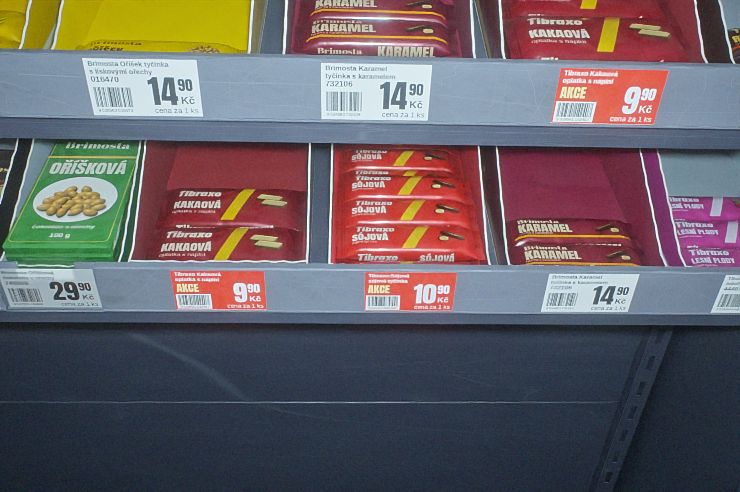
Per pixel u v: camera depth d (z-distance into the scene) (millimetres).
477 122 461
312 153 623
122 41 468
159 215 599
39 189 574
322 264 526
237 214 593
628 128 481
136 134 476
